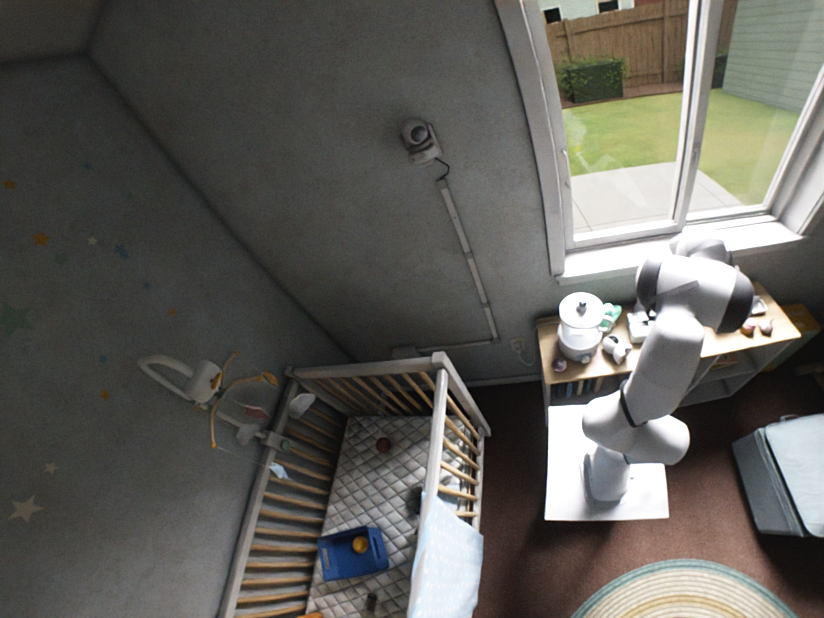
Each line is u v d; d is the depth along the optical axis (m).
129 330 0.616
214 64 0.514
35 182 0.364
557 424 0.856
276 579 0.798
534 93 0.535
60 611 0.260
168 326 0.745
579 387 1.101
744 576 0.546
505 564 1.062
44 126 0.363
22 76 0.295
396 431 1.304
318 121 0.671
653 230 0.857
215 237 0.955
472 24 0.441
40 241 0.387
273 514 0.903
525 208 0.816
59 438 0.382
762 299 0.702
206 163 0.776
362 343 1.579
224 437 0.866
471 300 1.187
